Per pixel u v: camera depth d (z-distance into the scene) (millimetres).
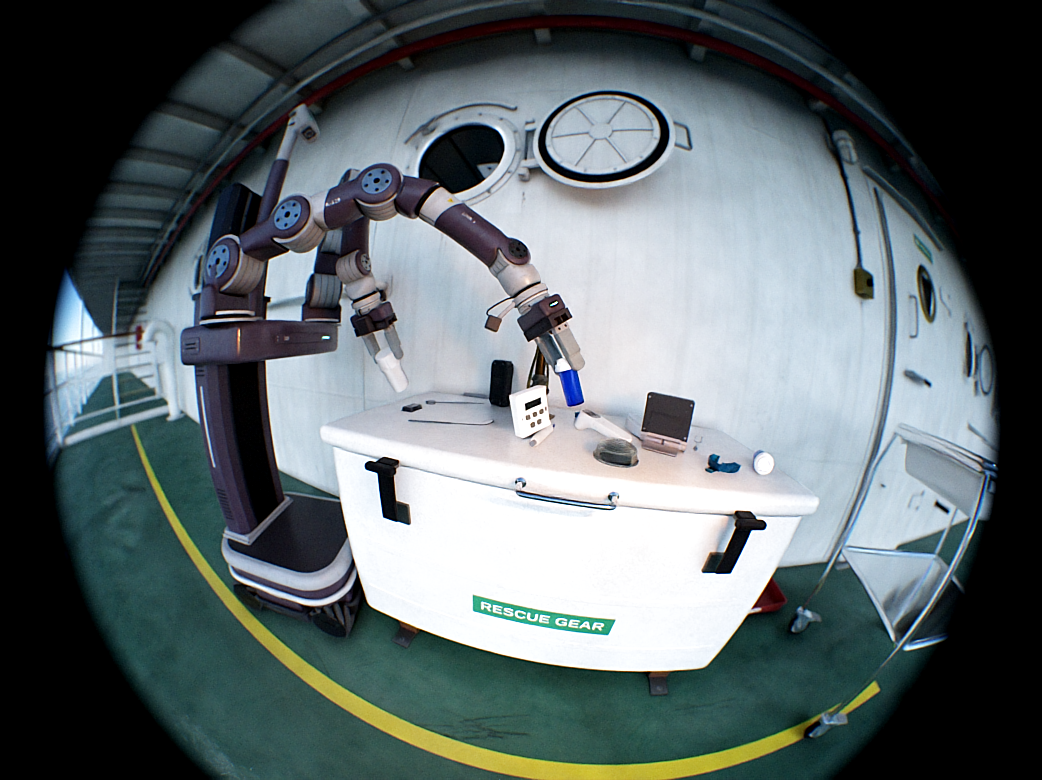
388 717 359
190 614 314
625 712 418
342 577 568
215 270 255
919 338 393
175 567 411
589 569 442
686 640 441
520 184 774
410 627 626
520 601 489
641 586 431
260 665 334
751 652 496
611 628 465
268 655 375
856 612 413
